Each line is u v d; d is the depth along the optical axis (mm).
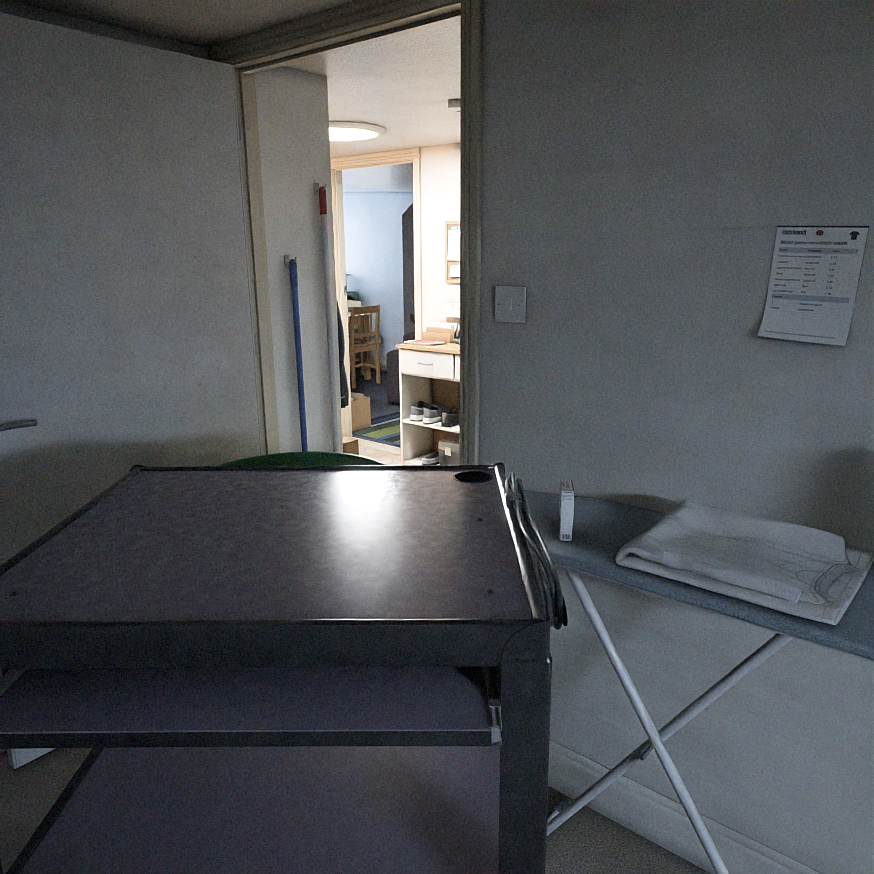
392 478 1227
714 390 1484
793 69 1284
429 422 4534
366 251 8750
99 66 1927
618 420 1637
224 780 1073
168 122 2094
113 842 966
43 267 1897
